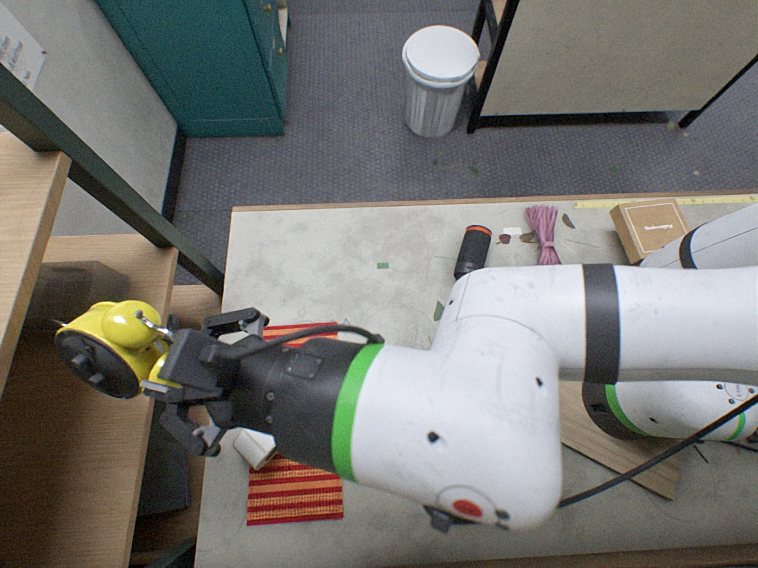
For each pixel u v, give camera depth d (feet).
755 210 1.531
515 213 2.941
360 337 2.573
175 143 6.388
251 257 2.776
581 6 4.831
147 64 5.394
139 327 1.156
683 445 1.177
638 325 0.887
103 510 1.738
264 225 2.874
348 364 0.867
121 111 5.018
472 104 6.552
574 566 1.973
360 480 0.815
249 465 2.273
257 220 2.888
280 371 0.940
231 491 2.231
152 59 5.338
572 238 2.869
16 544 1.686
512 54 5.433
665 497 2.230
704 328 0.846
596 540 2.167
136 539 2.469
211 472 2.266
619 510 2.223
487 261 2.790
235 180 6.509
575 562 2.023
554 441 0.727
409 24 7.973
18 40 3.541
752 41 5.421
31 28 3.693
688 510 2.228
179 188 6.435
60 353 1.270
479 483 0.687
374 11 8.105
